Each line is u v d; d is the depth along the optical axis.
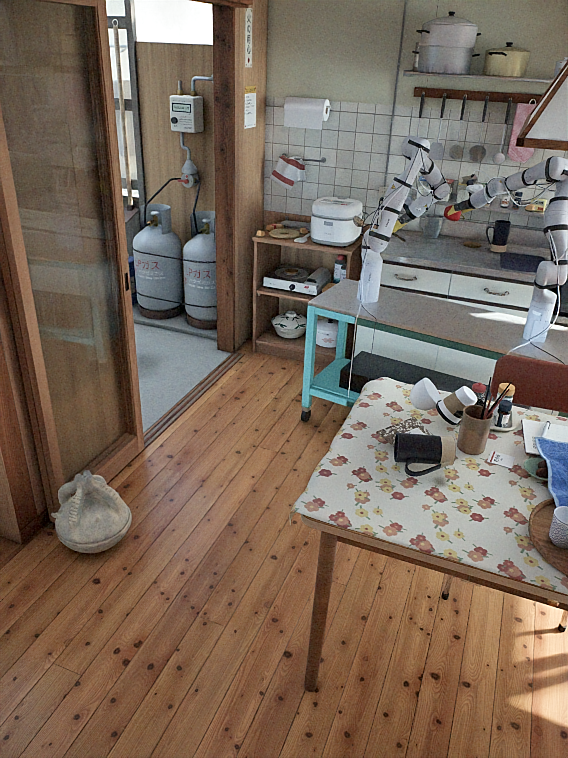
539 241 3.275
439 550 1.383
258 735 1.698
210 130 3.781
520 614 2.105
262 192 3.729
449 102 3.159
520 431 1.836
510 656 1.956
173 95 3.658
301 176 3.592
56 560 2.238
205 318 3.993
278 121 3.527
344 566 2.269
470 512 1.503
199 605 2.084
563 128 1.031
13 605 2.053
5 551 2.267
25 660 1.874
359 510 1.493
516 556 1.376
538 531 1.440
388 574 2.243
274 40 3.342
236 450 2.894
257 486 2.662
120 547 2.309
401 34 3.099
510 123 3.099
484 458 1.708
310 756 1.654
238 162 3.338
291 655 1.927
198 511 2.504
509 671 1.908
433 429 1.830
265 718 1.742
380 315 2.717
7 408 2.085
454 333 2.573
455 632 2.029
